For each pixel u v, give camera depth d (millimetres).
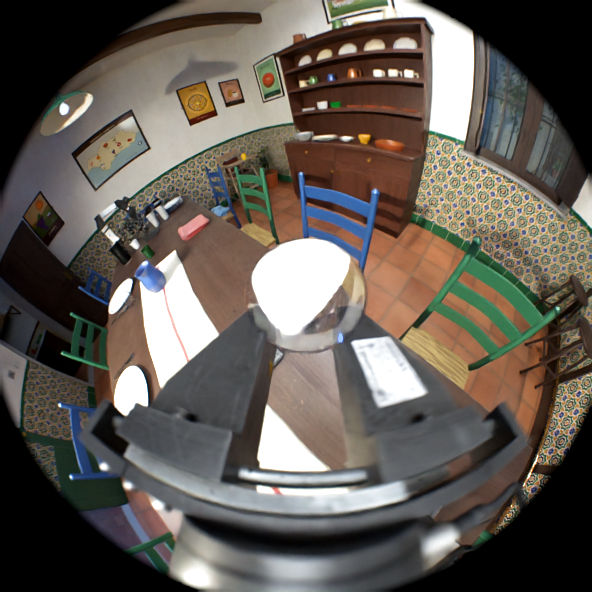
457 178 976
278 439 323
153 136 1255
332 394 368
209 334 516
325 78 977
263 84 1391
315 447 302
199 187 2211
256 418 50
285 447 310
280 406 371
